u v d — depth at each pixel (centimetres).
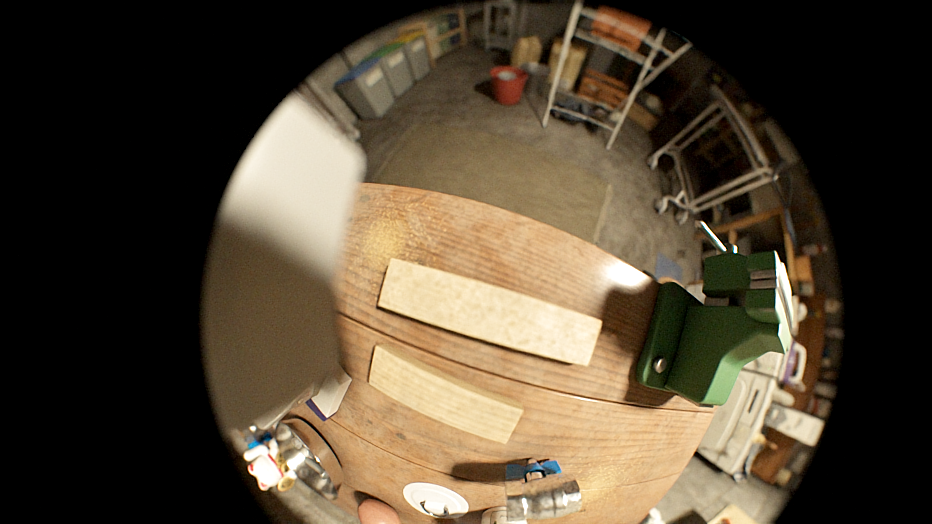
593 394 17.0
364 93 44.9
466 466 16.0
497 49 78.0
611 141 95.9
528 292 15.6
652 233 111.9
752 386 47.7
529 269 15.5
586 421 17.2
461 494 16.2
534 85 81.8
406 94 76.6
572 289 16.0
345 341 13.7
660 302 16.3
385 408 14.6
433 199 14.0
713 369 11.1
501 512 15.8
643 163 108.1
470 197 95.2
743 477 34.8
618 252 109.0
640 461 19.1
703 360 12.4
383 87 53.1
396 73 50.4
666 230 113.6
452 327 13.5
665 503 35.3
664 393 18.4
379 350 12.8
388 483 15.0
